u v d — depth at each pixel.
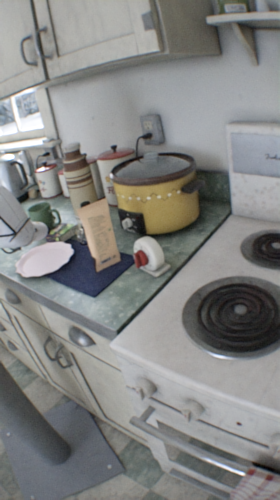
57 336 0.950
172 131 1.018
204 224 0.921
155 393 0.611
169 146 1.059
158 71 0.913
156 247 0.719
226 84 0.809
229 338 0.553
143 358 0.555
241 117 0.842
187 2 0.577
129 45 0.588
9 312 1.182
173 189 0.814
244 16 0.526
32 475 1.098
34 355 1.312
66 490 1.029
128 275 0.774
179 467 0.850
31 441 1.003
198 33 0.641
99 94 1.107
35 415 1.006
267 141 0.757
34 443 1.015
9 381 0.900
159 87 0.948
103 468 1.122
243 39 0.622
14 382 0.937
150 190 0.809
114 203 1.129
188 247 0.832
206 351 0.537
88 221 0.720
